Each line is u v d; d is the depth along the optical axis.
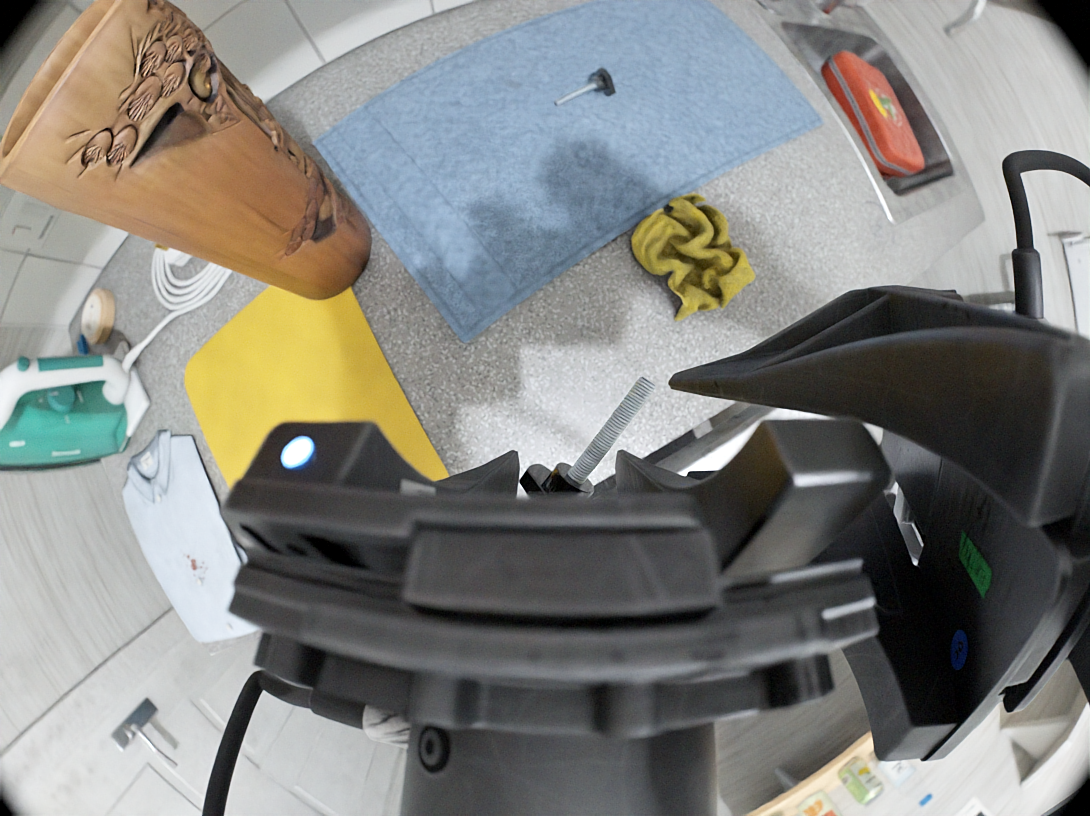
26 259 0.128
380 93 0.288
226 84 0.086
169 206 0.099
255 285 0.312
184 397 0.319
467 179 0.312
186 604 0.335
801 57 0.301
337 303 0.321
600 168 0.318
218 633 0.343
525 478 0.154
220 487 0.337
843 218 0.343
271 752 0.558
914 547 0.234
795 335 0.101
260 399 0.326
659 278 0.341
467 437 0.349
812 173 0.333
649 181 0.322
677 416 0.360
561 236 0.326
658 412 0.358
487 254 0.324
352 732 0.864
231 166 0.115
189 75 0.063
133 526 0.319
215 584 0.337
